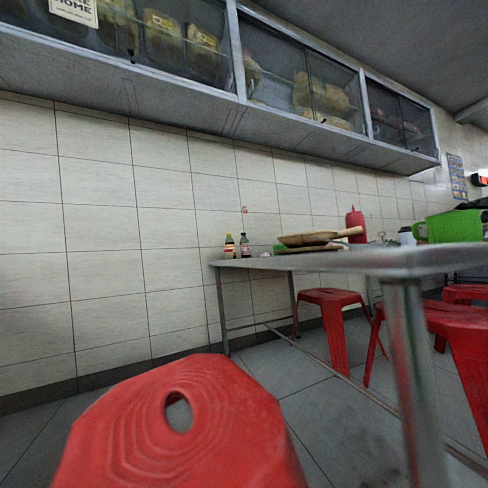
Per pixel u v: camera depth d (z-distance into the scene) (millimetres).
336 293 911
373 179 1629
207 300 971
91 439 217
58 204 761
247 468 175
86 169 808
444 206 2127
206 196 1014
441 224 397
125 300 827
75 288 761
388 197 1699
